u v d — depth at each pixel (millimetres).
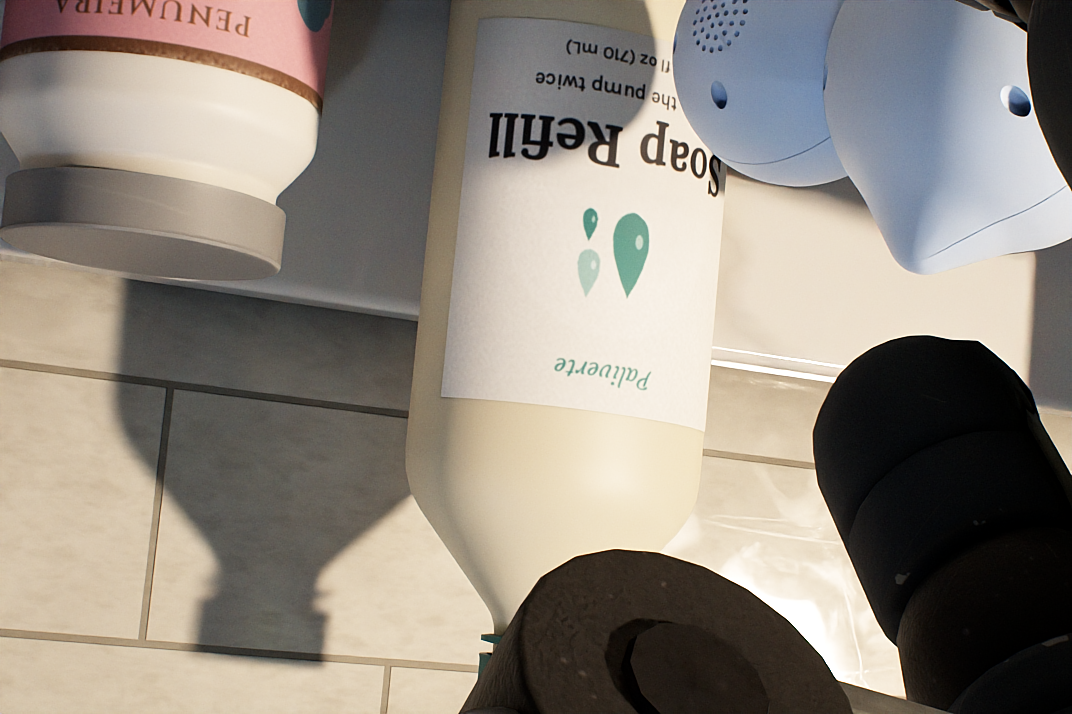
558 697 80
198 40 424
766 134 418
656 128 492
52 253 466
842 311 609
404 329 576
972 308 629
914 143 372
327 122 545
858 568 139
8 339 529
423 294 494
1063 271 645
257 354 557
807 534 626
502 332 476
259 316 558
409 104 555
